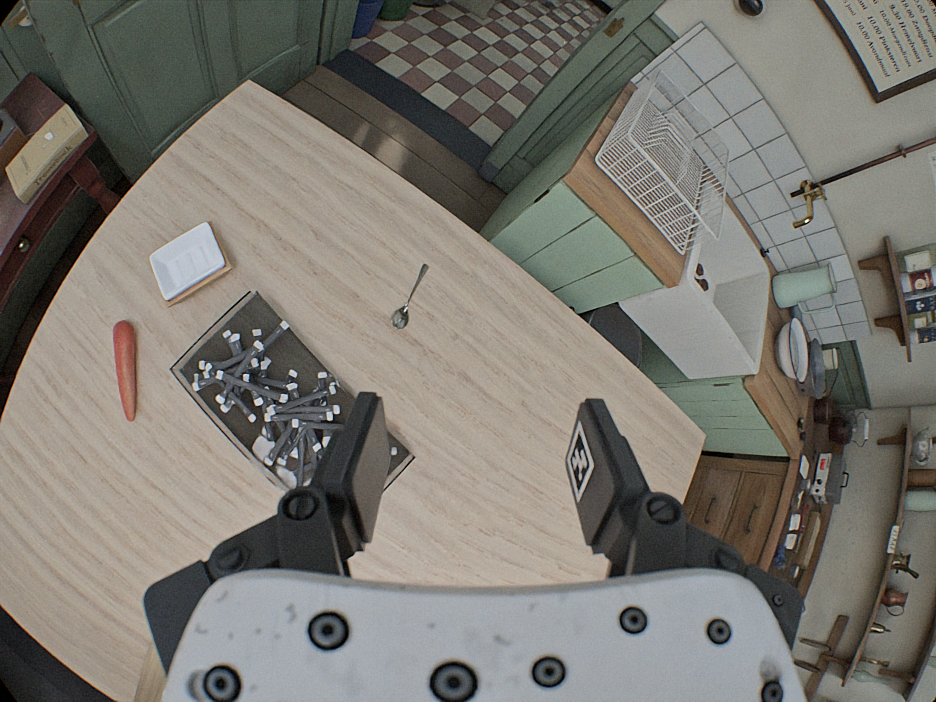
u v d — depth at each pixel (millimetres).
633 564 63
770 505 1091
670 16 625
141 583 367
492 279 690
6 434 274
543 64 1928
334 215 582
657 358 1377
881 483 989
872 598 718
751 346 949
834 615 840
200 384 437
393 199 628
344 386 562
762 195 913
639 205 741
